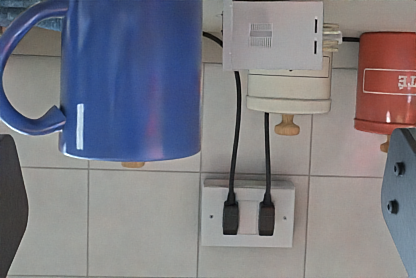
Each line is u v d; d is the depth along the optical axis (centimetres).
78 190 73.9
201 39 30.7
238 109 68.1
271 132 74.8
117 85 27.3
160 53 27.8
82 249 74.7
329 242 76.8
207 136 74.3
